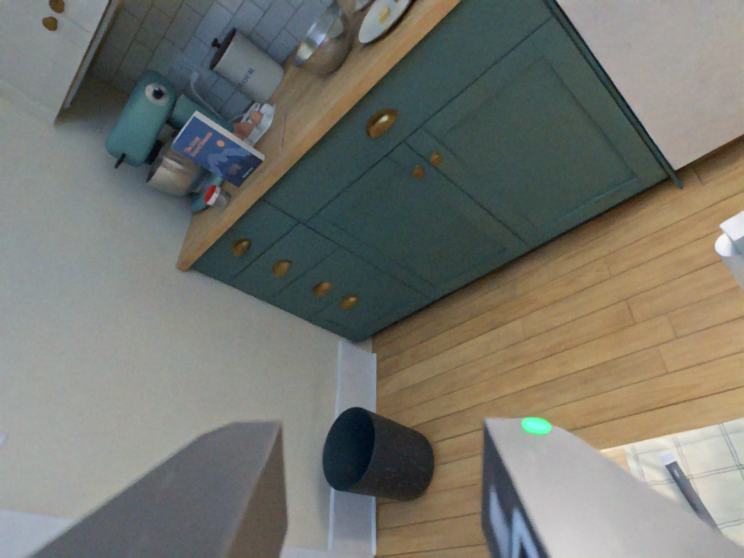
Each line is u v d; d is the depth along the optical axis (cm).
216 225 139.8
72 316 127.8
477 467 144.0
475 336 166.7
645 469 45.0
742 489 39.2
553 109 111.4
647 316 125.2
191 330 150.8
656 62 101.1
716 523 39.5
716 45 98.1
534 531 6.4
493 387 152.0
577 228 153.8
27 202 132.8
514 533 7.3
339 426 156.5
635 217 140.1
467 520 139.0
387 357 197.7
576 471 7.7
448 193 132.0
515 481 7.4
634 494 7.1
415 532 150.7
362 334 196.0
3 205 128.0
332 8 115.3
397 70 103.0
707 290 117.0
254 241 149.1
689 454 42.9
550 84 106.3
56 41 127.6
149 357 137.5
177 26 154.6
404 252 154.2
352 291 170.9
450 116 112.2
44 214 134.6
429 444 156.2
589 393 128.0
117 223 149.2
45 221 133.9
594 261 144.1
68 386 119.7
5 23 123.9
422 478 148.3
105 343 130.6
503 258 155.1
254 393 156.7
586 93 107.1
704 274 119.1
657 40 97.4
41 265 128.0
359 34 108.5
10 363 113.4
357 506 163.3
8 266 122.3
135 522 6.7
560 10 95.6
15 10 121.2
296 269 160.6
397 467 141.2
